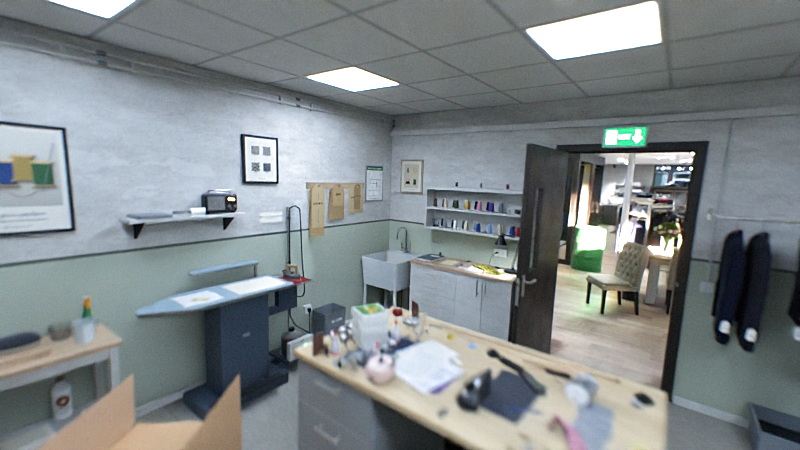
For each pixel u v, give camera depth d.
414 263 4.091
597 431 1.412
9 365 1.917
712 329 2.940
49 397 2.337
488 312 3.612
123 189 2.508
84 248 2.382
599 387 1.712
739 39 1.942
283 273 3.326
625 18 1.720
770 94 2.636
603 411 1.534
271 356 3.594
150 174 2.622
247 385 2.962
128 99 2.478
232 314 2.788
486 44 2.088
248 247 3.280
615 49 2.112
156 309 2.458
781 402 2.749
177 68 2.686
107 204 2.449
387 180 4.737
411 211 4.633
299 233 3.709
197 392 2.875
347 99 3.763
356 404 1.720
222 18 1.875
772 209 2.679
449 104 3.832
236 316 2.816
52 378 2.336
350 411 1.750
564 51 2.169
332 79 2.988
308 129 3.658
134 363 2.678
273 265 3.507
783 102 2.603
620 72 2.549
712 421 2.927
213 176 2.969
